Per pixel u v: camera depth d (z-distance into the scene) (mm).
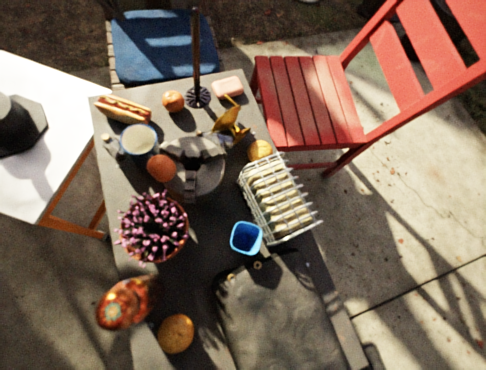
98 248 1064
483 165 1487
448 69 661
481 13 592
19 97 700
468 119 1606
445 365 1071
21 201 611
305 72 981
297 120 893
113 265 1048
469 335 1128
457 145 1517
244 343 472
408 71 766
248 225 506
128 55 840
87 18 1510
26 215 602
